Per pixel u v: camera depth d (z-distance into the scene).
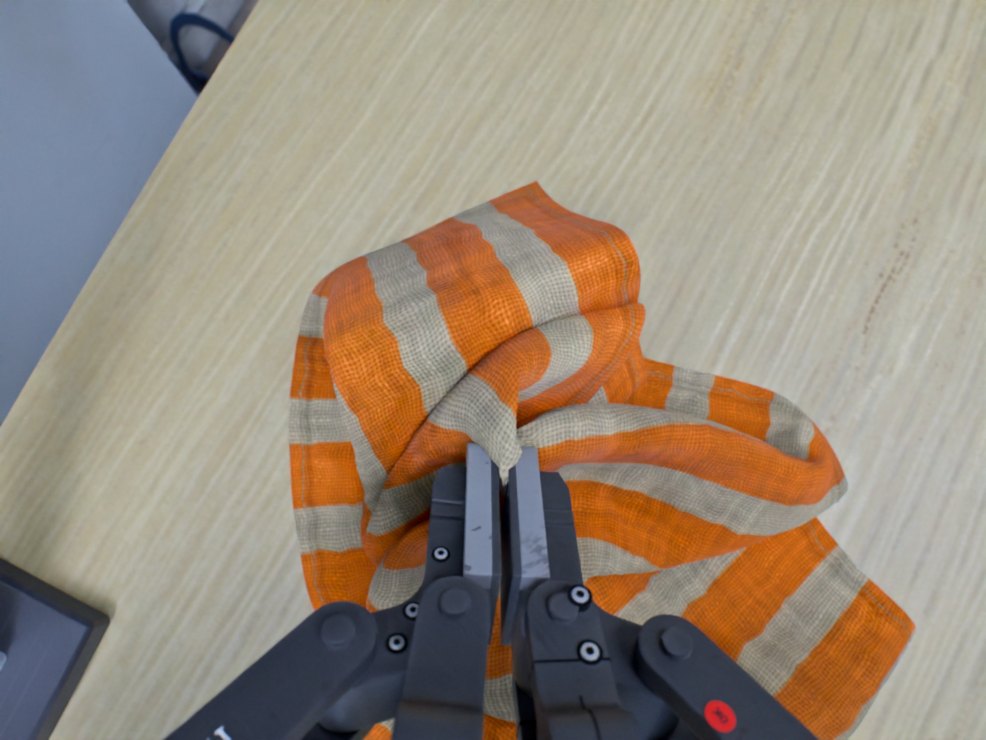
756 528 0.197
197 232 0.232
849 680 0.191
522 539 0.119
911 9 0.252
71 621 0.195
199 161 0.237
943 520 0.215
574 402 0.176
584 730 0.085
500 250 0.180
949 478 0.218
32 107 0.378
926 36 0.250
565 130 0.241
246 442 0.218
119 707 0.202
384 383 0.170
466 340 0.164
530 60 0.246
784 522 0.198
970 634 0.208
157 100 0.470
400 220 0.233
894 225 0.235
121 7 0.404
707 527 0.197
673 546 0.198
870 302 0.229
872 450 0.219
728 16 0.250
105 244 0.488
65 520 0.213
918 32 0.250
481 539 0.118
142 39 0.431
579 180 0.237
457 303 0.166
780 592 0.206
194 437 0.218
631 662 0.104
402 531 0.182
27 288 0.437
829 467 0.197
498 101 0.243
